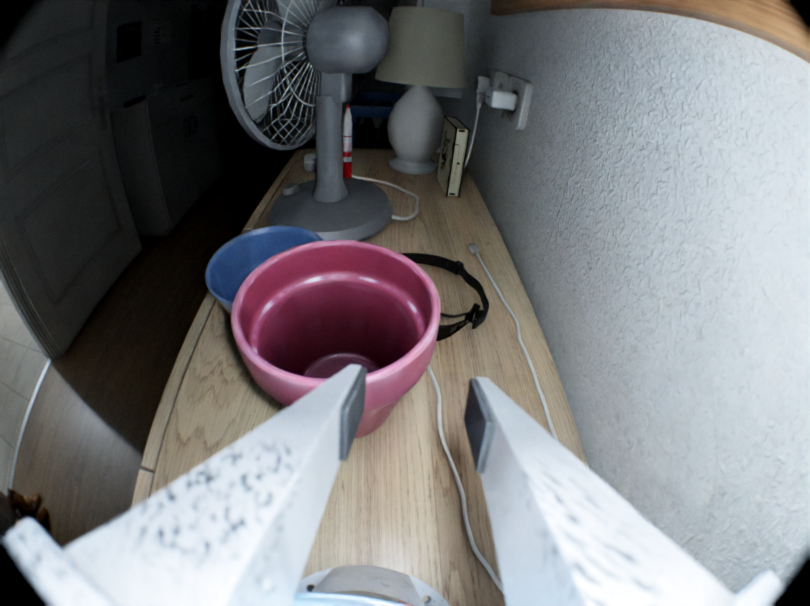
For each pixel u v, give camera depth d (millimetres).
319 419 68
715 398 146
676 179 187
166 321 1410
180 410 271
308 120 3363
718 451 132
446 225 561
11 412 703
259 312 252
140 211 1795
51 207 929
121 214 1534
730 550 83
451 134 581
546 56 364
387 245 503
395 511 234
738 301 135
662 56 166
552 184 393
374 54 363
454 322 397
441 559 205
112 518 660
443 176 653
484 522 229
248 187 2522
